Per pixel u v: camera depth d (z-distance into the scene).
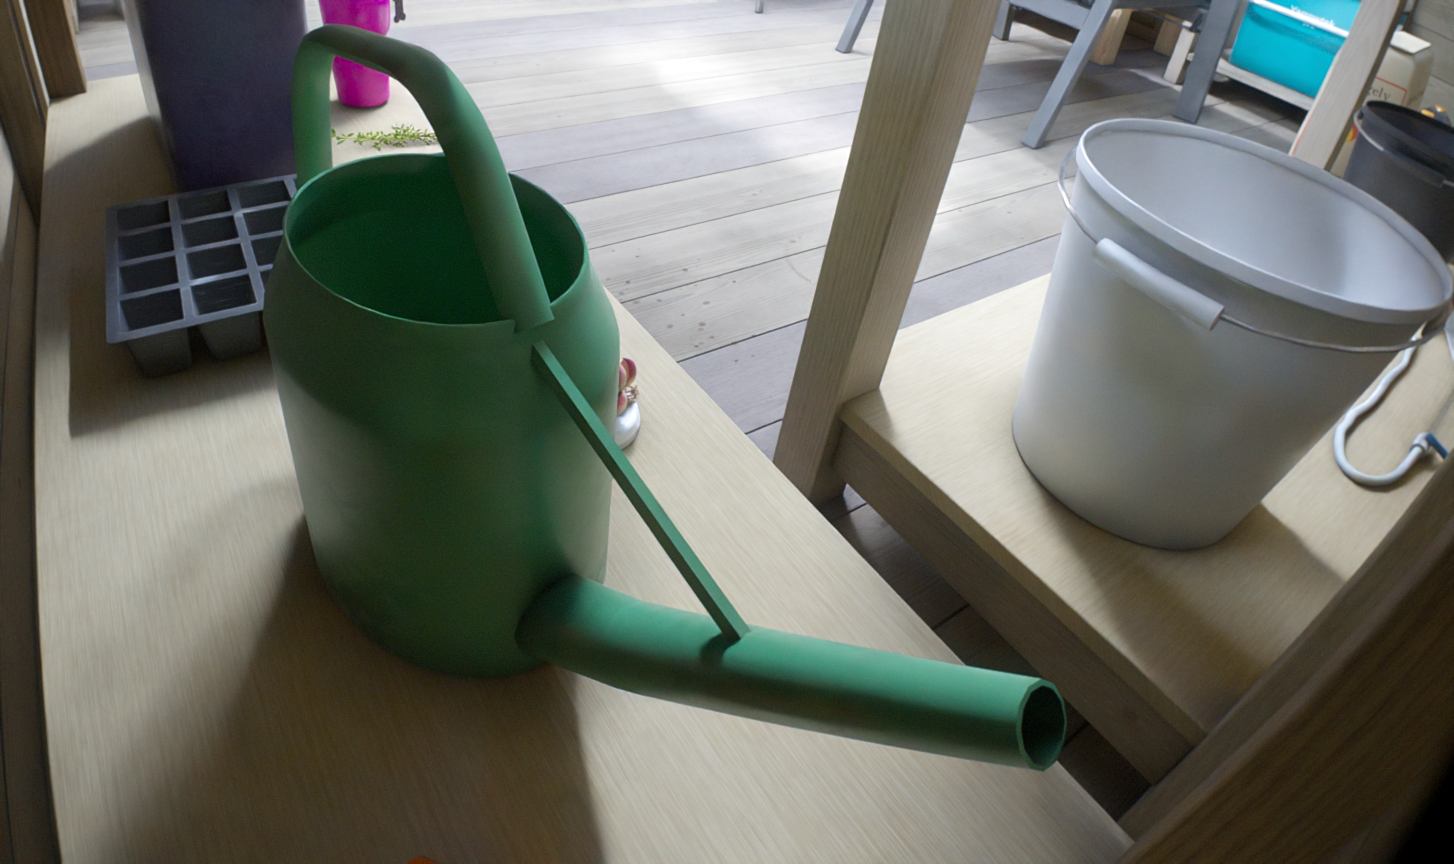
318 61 0.430
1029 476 0.689
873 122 0.622
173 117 0.711
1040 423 0.668
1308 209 0.639
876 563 0.787
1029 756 0.191
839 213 0.679
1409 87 1.247
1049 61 2.350
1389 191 0.998
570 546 0.394
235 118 0.746
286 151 0.794
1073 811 0.388
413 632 0.406
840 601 0.489
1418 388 0.853
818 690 0.236
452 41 1.975
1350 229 0.608
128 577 0.452
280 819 0.356
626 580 0.488
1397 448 0.758
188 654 0.419
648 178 1.441
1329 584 0.605
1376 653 0.221
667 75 1.901
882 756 0.410
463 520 0.352
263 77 0.741
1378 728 0.222
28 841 0.429
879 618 0.481
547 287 0.478
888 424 0.729
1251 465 0.551
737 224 1.330
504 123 1.585
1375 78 1.289
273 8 0.715
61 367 0.591
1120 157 0.678
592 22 2.206
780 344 1.068
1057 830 0.380
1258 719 0.453
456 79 0.331
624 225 1.294
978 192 1.521
